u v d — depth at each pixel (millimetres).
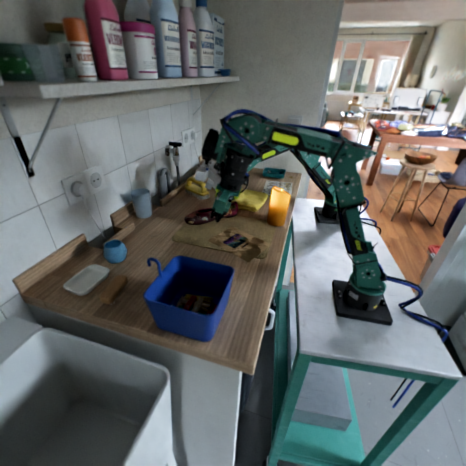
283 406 818
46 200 745
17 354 622
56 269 806
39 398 694
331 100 9139
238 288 751
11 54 493
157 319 598
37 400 689
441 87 6381
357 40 8186
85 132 830
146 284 758
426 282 1768
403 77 8214
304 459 997
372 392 1411
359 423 1285
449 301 1686
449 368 607
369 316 713
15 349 620
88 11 560
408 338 674
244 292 738
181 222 1068
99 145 894
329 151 549
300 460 994
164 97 1217
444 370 603
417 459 1169
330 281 852
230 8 1304
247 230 1018
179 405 782
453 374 595
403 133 3476
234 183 635
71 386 780
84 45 529
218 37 1244
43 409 710
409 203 3481
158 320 599
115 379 683
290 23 1263
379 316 714
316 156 1003
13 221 670
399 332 689
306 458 1000
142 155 1132
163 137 1263
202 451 922
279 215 1022
